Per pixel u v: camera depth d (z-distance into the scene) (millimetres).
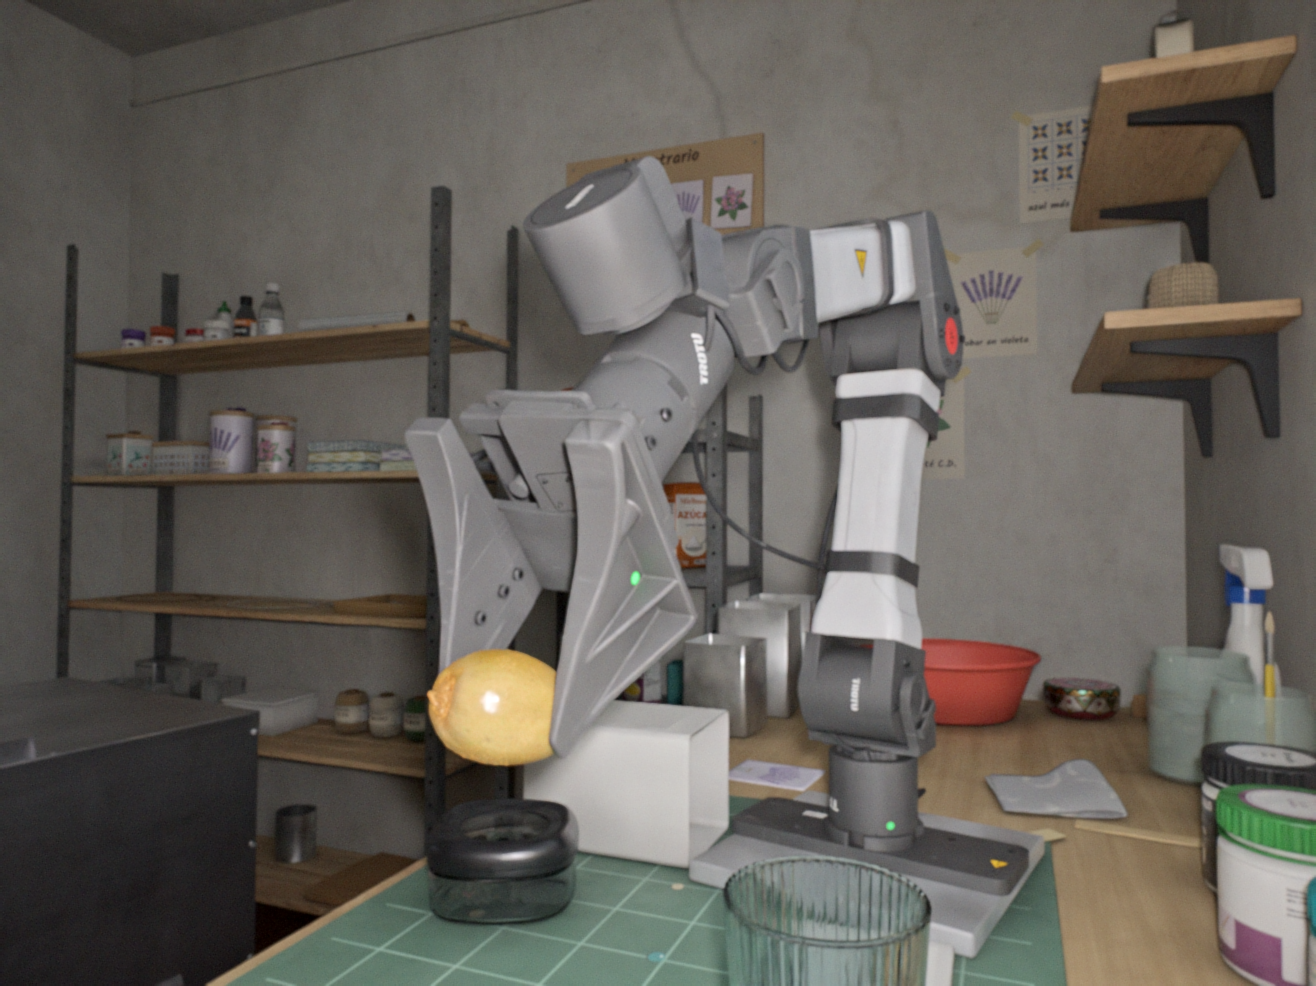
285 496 2516
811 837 631
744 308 433
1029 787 814
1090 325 1767
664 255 388
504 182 2280
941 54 1888
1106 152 1291
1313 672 978
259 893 2099
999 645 1216
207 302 2649
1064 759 934
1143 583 1719
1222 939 509
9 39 2450
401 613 2013
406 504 2362
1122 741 1009
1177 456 1704
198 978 1510
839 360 673
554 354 2211
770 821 663
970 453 1843
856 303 573
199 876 1514
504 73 2290
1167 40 1149
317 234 2502
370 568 2399
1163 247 1724
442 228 1943
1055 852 677
